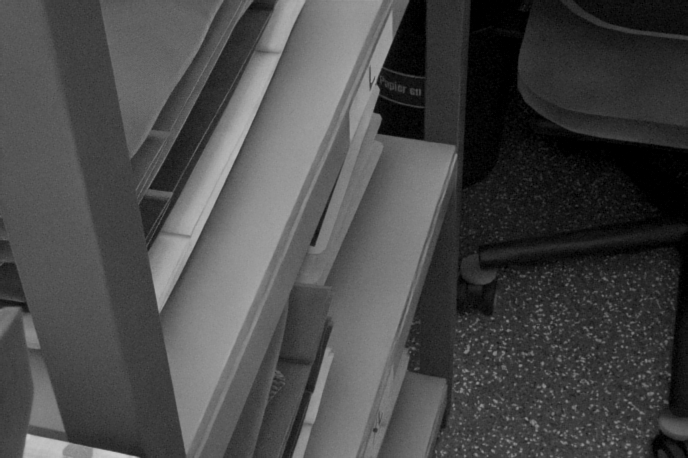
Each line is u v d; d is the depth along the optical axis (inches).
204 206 26.45
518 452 62.26
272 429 36.34
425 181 49.18
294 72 30.89
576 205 74.39
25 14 14.86
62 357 19.39
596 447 62.33
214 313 25.44
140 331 19.51
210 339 24.96
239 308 25.52
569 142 76.33
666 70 53.24
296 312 39.27
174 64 24.18
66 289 18.22
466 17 47.14
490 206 74.55
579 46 54.51
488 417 63.80
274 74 30.85
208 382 24.21
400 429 58.55
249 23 28.75
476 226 73.41
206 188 26.80
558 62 53.70
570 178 76.04
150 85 23.39
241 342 25.34
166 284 24.77
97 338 18.83
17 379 4.85
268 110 29.89
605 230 66.22
